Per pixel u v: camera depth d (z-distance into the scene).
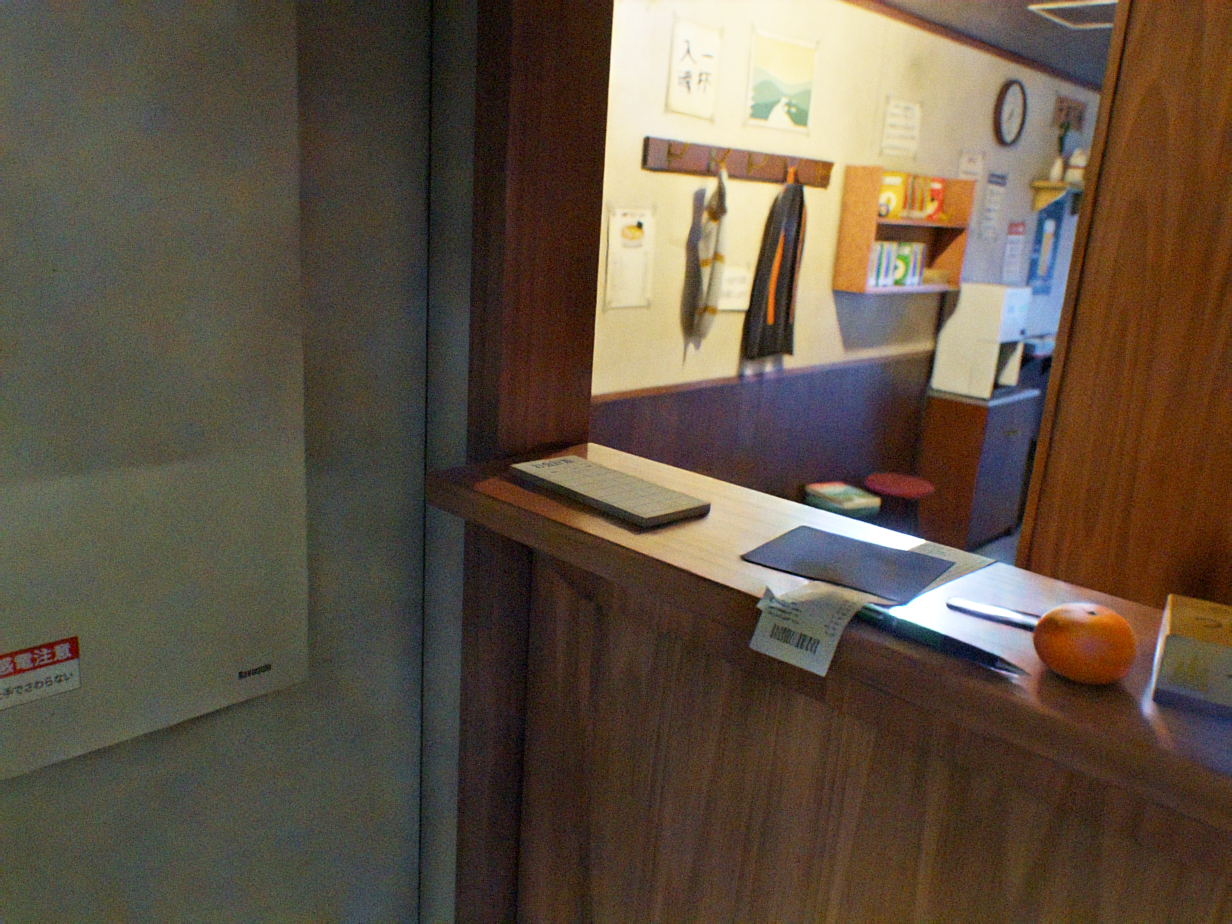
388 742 1.092
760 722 0.838
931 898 0.749
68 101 0.631
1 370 0.638
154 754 0.893
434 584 1.064
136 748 0.880
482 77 0.875
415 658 1.093
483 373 0.935
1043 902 0.687
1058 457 1.551
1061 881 0.676
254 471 0.782
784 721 0.820
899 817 0.757
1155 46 1.377
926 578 0.691
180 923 0.953
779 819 0.839
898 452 4.736
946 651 0.578
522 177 0.884
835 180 3.816
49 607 0.693
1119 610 0.659
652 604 0.891
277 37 0.718
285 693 0.980
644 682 0.927
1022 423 4.953
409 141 0.940
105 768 0.863
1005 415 4.767
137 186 0.672
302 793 1.023
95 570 0.710
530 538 0.786
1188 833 0.605
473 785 1.048
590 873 1.024
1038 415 5.987
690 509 0.794
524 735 1.057
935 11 3.818
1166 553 1.464
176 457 0.734
